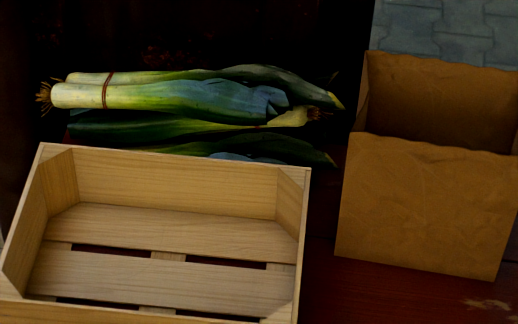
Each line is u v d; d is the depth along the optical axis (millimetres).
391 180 1039
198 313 1090
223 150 1191
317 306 1101
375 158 1022
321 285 1120
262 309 1087
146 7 1251
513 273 1138
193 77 1141
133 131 1160
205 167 1115
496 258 1098
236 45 1275
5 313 992
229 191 1140
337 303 1104
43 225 1142
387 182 1043
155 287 1103
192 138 1266
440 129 1150
